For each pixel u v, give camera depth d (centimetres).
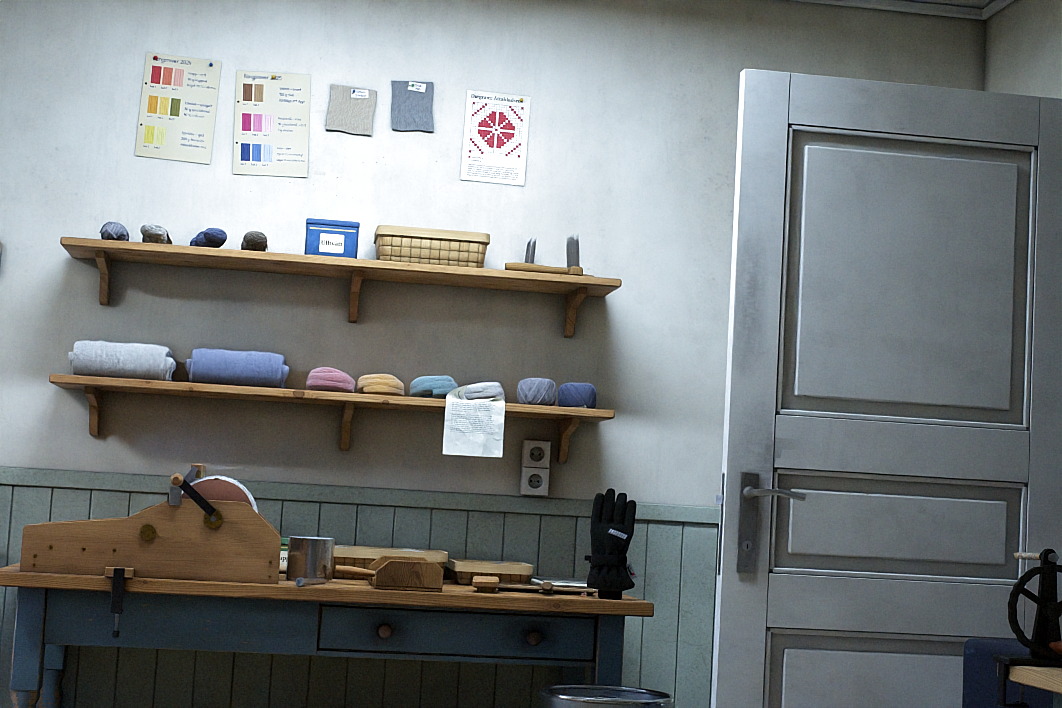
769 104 394.0
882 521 390.5
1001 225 400.6
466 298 443.9
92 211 431.5
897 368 394.0
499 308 445.0
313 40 443.4
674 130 455.9
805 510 388.0
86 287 429.7
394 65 446.0
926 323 395.9
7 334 426.0
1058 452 397.6
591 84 453.5
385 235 420.4
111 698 422.6
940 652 390.8
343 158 442.1
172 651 425.7
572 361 446.7
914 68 467.4
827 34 464.5
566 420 433.6
